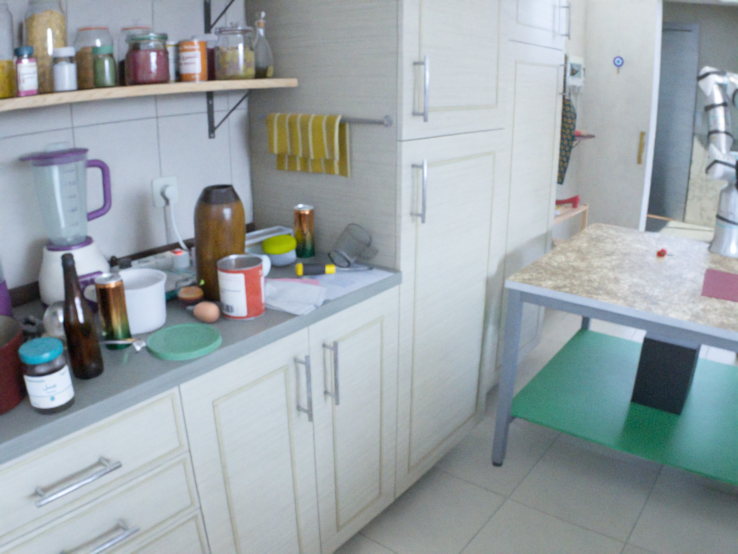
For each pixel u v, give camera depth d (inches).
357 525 65.23
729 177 82.38
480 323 79.79
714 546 63.92
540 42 87.09
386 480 68.29
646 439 73.86
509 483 80.22
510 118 83.27
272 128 64.22
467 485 80.14
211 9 61.59
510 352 77.55
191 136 63.80
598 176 167.64
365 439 62.54
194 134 64.06
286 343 49.36
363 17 55.35
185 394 41.59
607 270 78.34
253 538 50.84
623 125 158.61
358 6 55.34
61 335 43.60
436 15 56.77
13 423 32.19
